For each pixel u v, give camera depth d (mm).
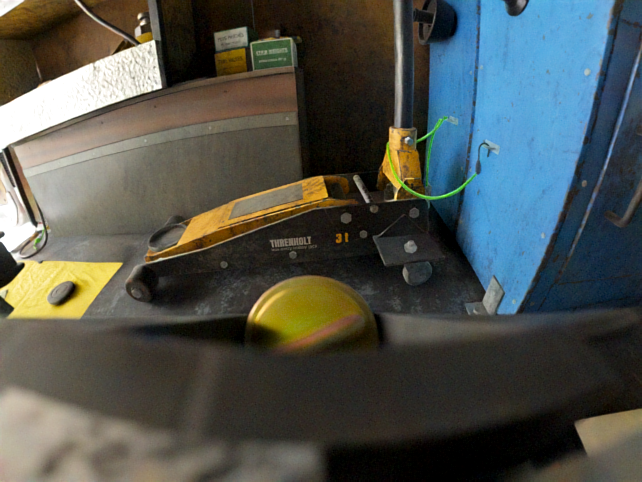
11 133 568
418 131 822
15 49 564
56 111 543
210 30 665
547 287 341
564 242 294
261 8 631
